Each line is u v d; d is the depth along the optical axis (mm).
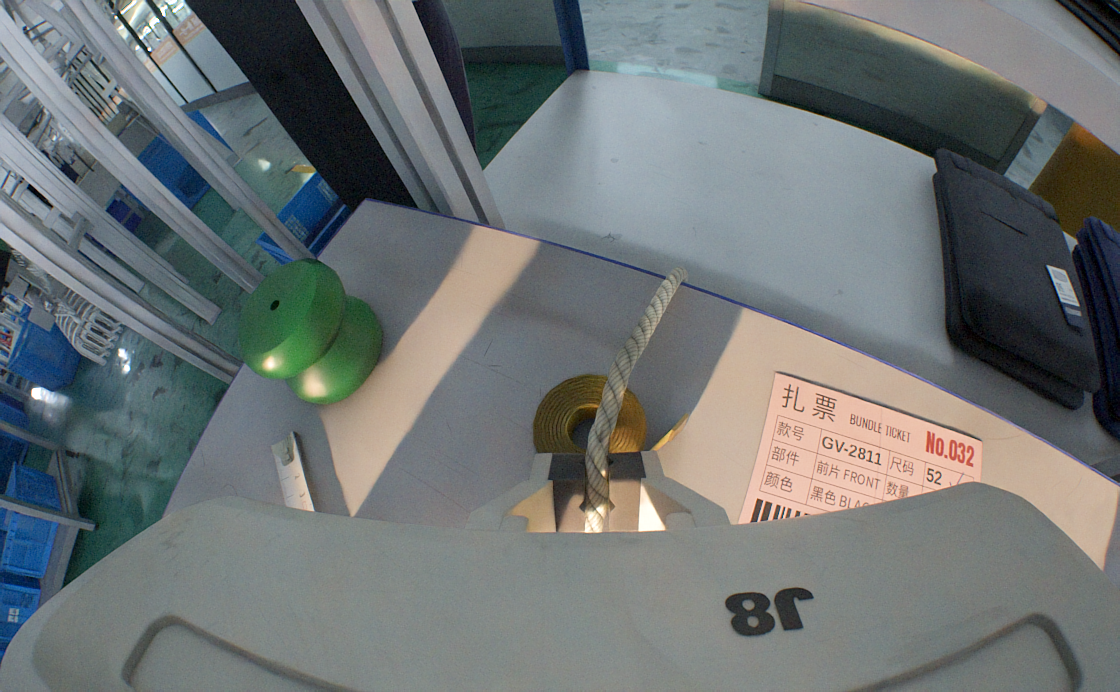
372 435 176
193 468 192
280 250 1133
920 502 56
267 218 826
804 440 134
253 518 72
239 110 3096
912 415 125
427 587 57
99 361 921
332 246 243
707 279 444
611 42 1842
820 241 433
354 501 163
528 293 191
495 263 204
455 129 231
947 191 362
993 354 293
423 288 207
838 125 518
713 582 52
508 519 85
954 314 329
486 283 199
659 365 161
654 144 565
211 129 2097
